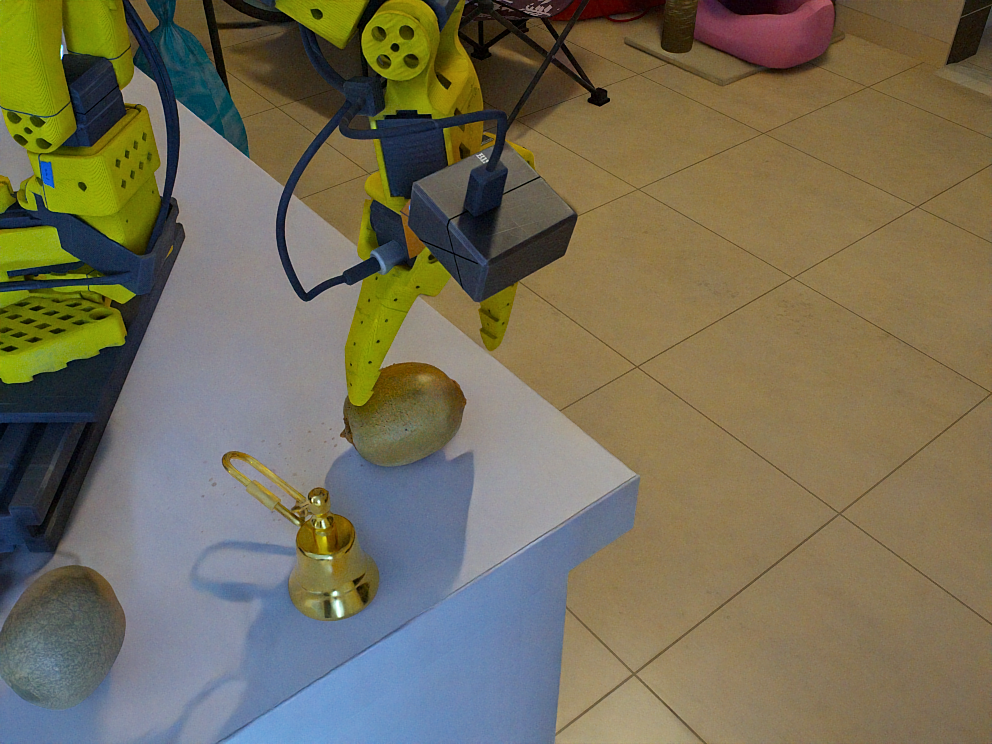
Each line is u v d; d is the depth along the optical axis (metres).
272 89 2.822
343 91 0.346
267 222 0.618
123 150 0.415
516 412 0.487
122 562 0.415
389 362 0.515
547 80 2.871
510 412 0.487
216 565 0.414
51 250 0.446
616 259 2.170
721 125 2.660
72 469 0.438
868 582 1.506
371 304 0.402
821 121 2.683
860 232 2.259
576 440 0.472
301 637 0.388
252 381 0.504
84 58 0.408
